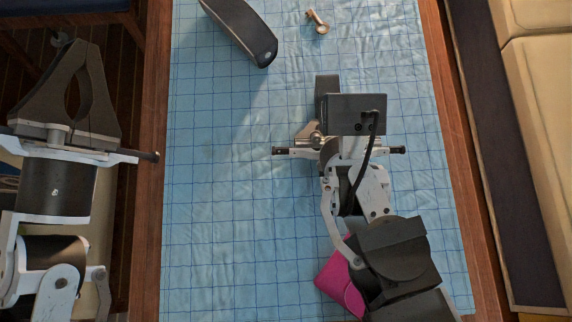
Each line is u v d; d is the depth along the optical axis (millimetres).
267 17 750
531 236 1099
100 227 922
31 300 316
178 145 675
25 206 320
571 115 999
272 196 643
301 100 694
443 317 342
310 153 524
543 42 1063
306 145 535
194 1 766
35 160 324
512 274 1208
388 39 727
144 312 596
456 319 356
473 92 1384
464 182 679
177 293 601
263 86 705
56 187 323
